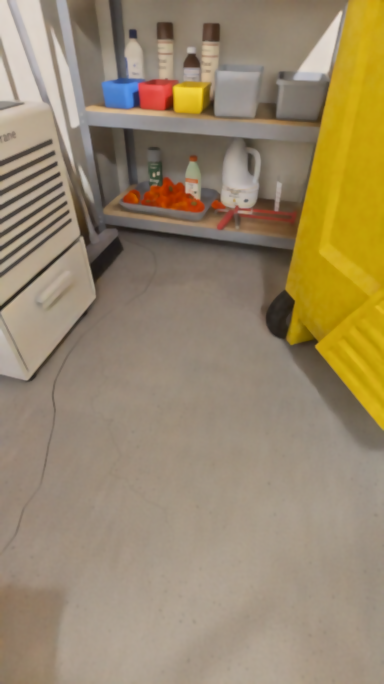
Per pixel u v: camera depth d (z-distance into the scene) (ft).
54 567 2.055
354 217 2.132
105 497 2.361
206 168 5.335
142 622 1.873
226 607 1.925
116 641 1.814
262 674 1.729
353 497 2.381
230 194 4.927
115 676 1.717
